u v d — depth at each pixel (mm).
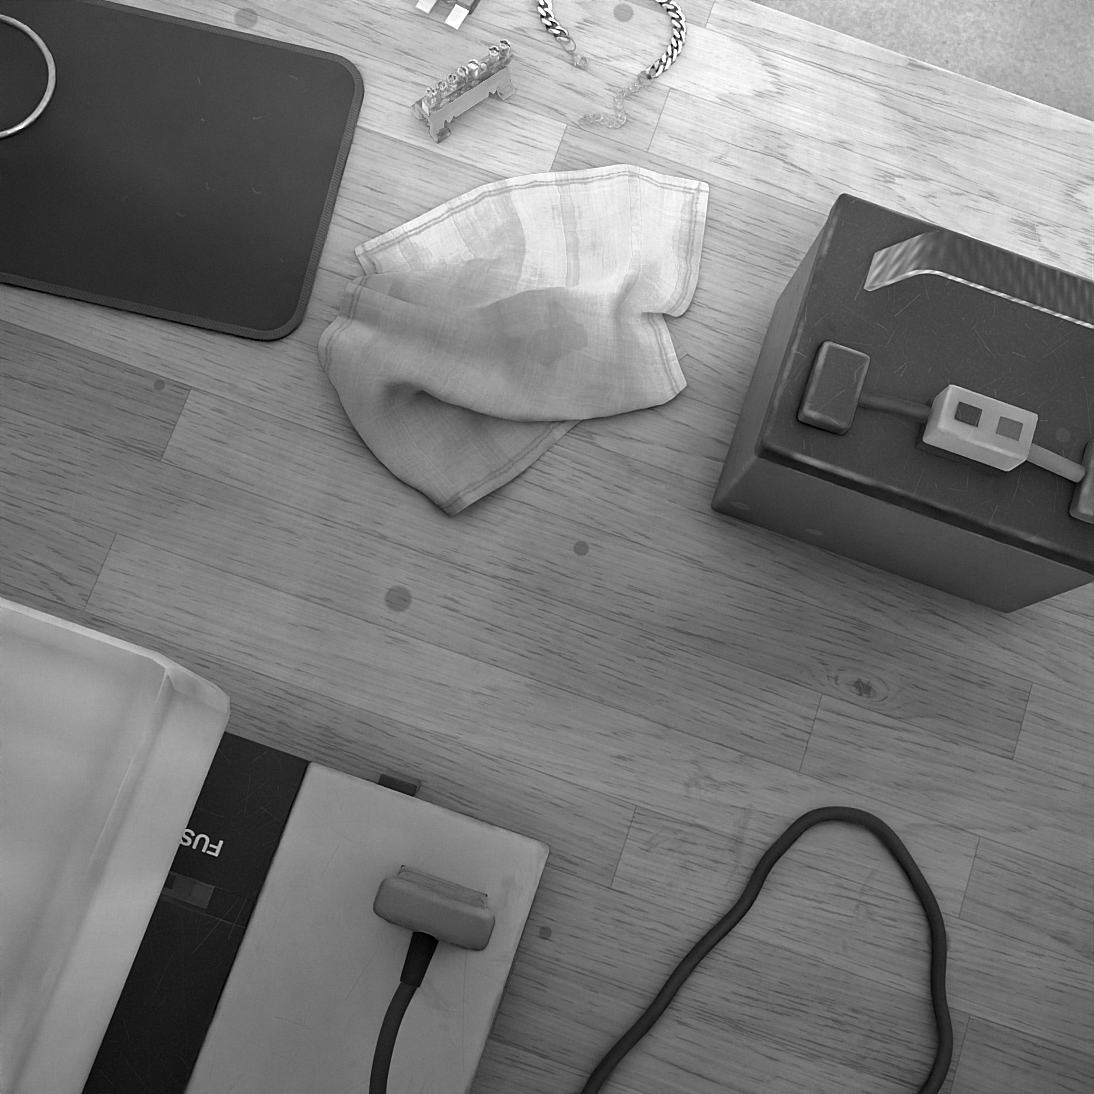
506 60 719
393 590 672
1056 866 669
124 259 693
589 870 651
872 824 659
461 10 735
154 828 74
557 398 694
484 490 676
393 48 732
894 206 735
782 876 658
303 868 584
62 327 687
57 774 65
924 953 655
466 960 581
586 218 718
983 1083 645
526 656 670
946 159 743
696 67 744
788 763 669
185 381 686
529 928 644
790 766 669
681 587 683
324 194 708
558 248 714
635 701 670
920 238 563
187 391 685
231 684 657
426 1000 577
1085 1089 648
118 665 66
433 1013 576
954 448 561
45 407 678
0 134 698
